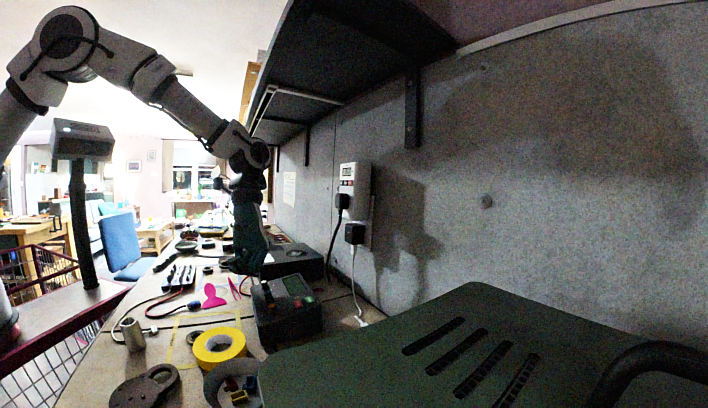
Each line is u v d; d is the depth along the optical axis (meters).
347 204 0.394
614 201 0.111
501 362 0.067
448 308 0.117
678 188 0.062
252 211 0.354
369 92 0.424
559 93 0.142
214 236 0.824
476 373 0.068
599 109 0.113
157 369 0.160
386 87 0.364
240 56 1.597
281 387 0.058
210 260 0.563
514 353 0.071
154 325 0.236
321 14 0.192
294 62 0.316
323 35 0.245
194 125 0.285
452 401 0.053
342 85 0.410
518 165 0.190
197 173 4.353
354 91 0.439
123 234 1.127
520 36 0.160
